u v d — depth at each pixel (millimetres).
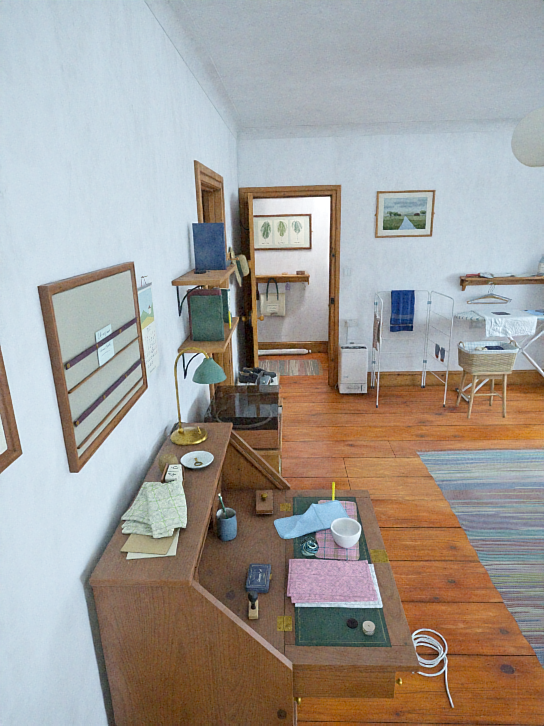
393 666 1114
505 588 2304
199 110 2573
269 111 3693
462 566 2460
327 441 3868
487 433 3934
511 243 4614
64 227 998
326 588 1328
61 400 954
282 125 4265
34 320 875
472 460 3501
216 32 2108
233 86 2971
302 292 6178
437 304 4819
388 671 1120
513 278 4548
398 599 1304
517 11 1972
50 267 937
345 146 4405
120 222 1333
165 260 1815
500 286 4742
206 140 2784
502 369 4108
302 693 1149
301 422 4241
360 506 1725
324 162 4453
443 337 4920
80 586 1049
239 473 1833
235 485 1849
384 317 4878
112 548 1121
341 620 1240
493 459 3507
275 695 1125
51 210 944
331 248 4688
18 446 789
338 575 1375
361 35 2188
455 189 4484
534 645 1999
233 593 1339
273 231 5949
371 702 1786
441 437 3885
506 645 2005
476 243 4626
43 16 924
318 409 4518
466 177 4449
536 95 3411
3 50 791
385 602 1295
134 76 1474
